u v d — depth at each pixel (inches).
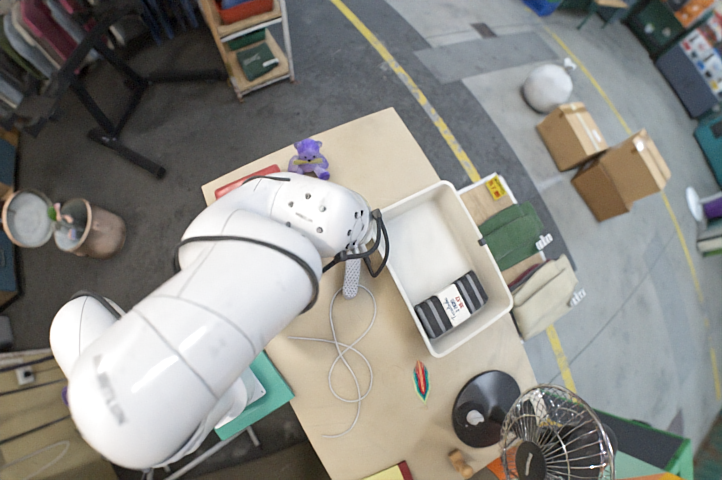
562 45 75.28
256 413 21.16
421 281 24.45
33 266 55.21
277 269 6.81
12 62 46.69
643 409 44.95
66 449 32.43
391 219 25.61
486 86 67.34
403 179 26.87
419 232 25.48
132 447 3.52
